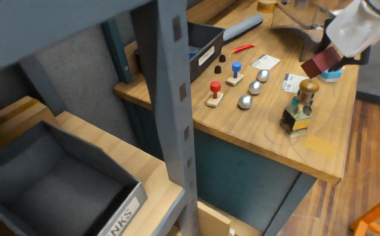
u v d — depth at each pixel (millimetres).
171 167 370
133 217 365
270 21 1093
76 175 430
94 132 518
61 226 360
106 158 349
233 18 1151
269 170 627
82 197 395
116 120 839
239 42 946
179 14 200
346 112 602
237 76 717
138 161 451
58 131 383
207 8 1090
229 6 1292
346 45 503
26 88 528
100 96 731
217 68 765
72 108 656
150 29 196
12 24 98
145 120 837
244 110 632
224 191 862
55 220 368
